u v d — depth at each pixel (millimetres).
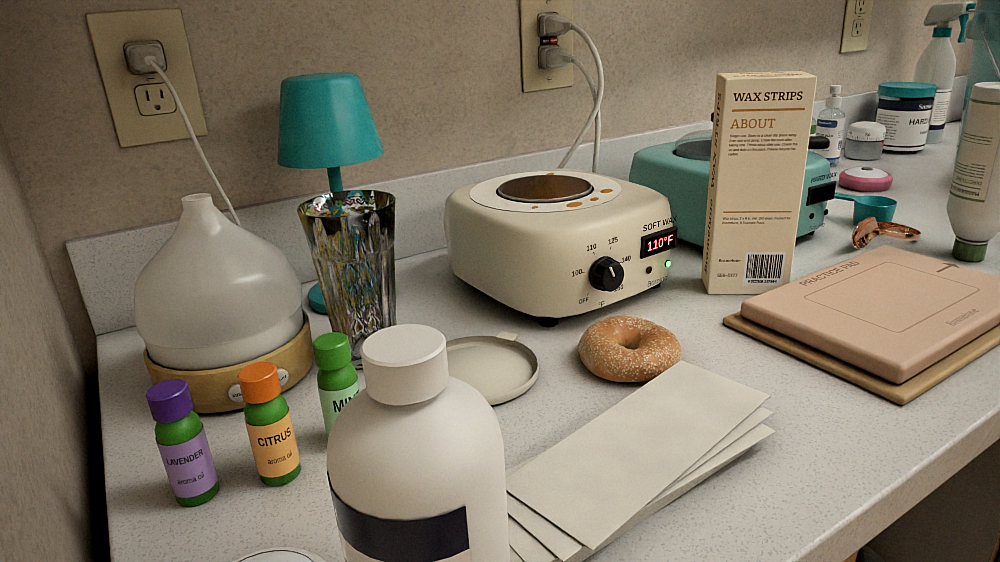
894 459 416
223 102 654
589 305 605
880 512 394
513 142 854
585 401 497
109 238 622
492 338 585
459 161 821
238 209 681
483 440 233
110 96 596
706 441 417
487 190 695
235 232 507
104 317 641
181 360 484
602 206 624
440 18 748
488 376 532
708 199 659
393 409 229
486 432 237
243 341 489
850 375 498
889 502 396
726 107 586
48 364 476
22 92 564
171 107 625
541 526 359
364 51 714
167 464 395
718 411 446
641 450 412
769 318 563
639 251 618
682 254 768
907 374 476
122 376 566
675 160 784
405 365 219
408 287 718
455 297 687
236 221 629
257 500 412
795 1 1058
